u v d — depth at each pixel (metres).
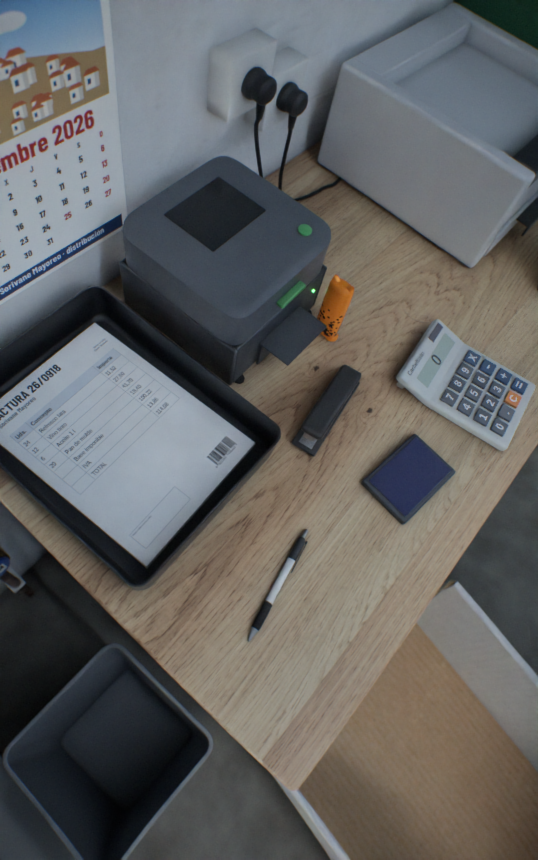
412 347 0.828
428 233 0.921
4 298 0.662
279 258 0.657
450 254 0.931
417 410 0.778
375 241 0.920
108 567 0.621
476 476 0.742
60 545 0.625
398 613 0.644
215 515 0.653
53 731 1.055
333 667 0.607
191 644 0.597
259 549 0.655
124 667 1.195
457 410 0.768
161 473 0.664
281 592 0.636
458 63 0.935
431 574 0.671
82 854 0.836
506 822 1.200
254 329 0.676
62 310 0.707
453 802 1.202
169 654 0.589
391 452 0.741
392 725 1.260
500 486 0.741
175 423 0.697
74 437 0.669
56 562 1.324
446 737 1.263
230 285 0.627
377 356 0.811
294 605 0.631
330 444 0.733
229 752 1.193
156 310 0.732
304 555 0.659
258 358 0.756
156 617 0.604
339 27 0.825
